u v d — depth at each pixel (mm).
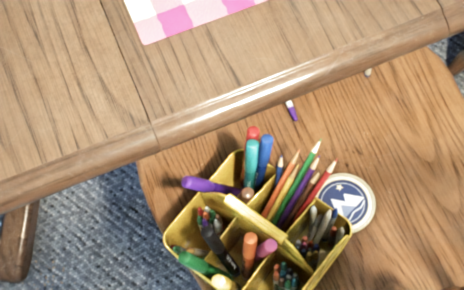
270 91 700
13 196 674
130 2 741
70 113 695
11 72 717
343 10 722
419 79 1029
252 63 705
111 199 1465
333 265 934
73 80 709
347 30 713
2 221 1392
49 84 709
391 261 930
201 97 693
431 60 1038
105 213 1454
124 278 1399
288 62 703
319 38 711
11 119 696
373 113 1017
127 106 694
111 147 684
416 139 996
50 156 678
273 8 728
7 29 738
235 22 725
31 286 1404
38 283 1406
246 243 806
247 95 697
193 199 897
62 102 700
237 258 938
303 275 881
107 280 1400
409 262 927
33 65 719
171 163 1001
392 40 712
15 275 1369
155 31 725
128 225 1441
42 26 737
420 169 980
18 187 674
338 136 1007
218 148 1010
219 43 716
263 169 900
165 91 699
